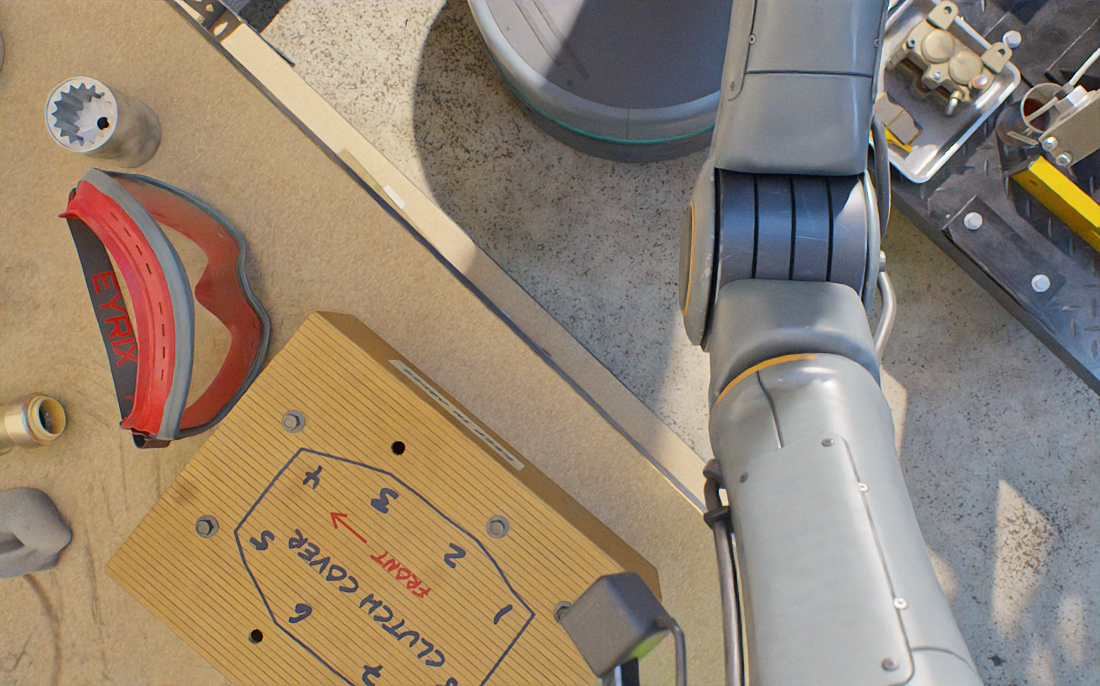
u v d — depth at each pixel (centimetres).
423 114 142.0
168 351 45.2
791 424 30.1
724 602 27.4
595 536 46.3
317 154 51.8
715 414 33.3
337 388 45.2
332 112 123.7
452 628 45.0
